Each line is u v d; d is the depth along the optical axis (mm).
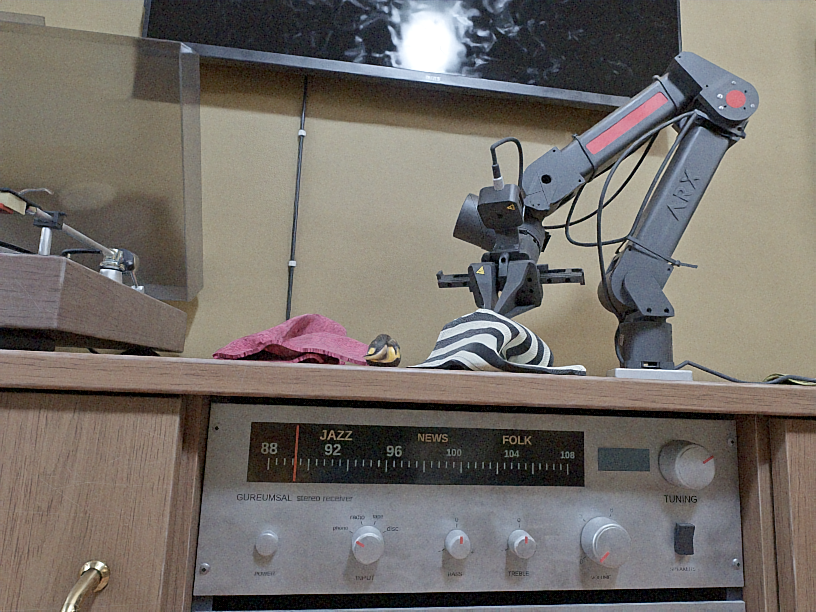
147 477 364
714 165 639
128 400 370
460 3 910
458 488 435
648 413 617
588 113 995
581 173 652
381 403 627
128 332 532
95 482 359
